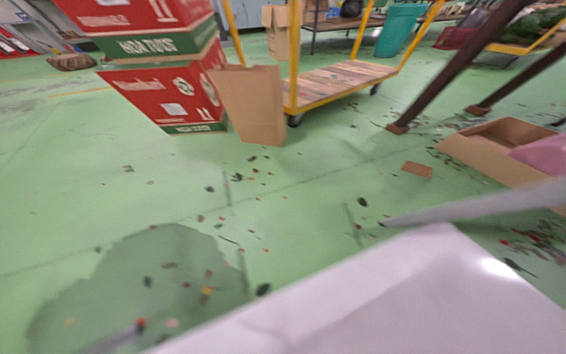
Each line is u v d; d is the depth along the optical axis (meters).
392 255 0.343
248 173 0.798
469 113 1.091
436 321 0.274
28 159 0.922
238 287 0.493
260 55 2.221
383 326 0.272
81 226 0.641
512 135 0.865
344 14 2.345
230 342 0.266
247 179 0.773
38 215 0.680
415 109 0.801
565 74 1.466
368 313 0.284
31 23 2.458
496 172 0.707
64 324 0.448
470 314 0.279
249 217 0.643
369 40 2.604
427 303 0.290
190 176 0.797
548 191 0.206
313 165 0.819
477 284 0.306
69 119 1.213
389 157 0.840
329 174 0.777
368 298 0.297
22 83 1.779
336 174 0.775
